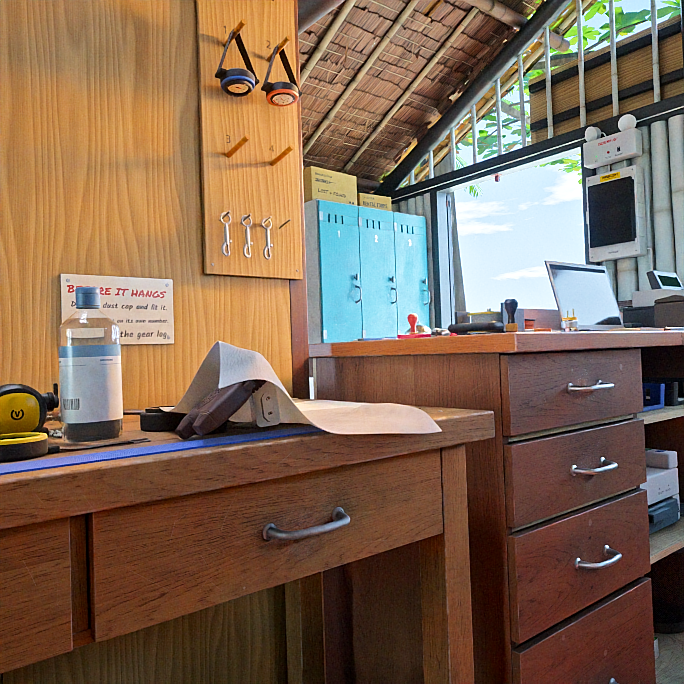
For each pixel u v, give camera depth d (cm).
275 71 137.7
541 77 337.7
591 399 121.9
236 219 129.8
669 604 187.3
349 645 140.2
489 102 400.4
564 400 115.7
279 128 137.8
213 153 127.0
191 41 126.2
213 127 127.2
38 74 107.2
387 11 312.8
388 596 129.5
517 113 762.3
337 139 389.2
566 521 114.4
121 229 115.4
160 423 85.9
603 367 125.5
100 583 62.8
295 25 143.4
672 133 275.7
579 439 118.5
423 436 88.4
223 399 71.2
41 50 107.7
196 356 124.1
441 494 96.1
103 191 113.6
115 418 76.6
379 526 87.5
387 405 96.8
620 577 126.4
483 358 108.9
